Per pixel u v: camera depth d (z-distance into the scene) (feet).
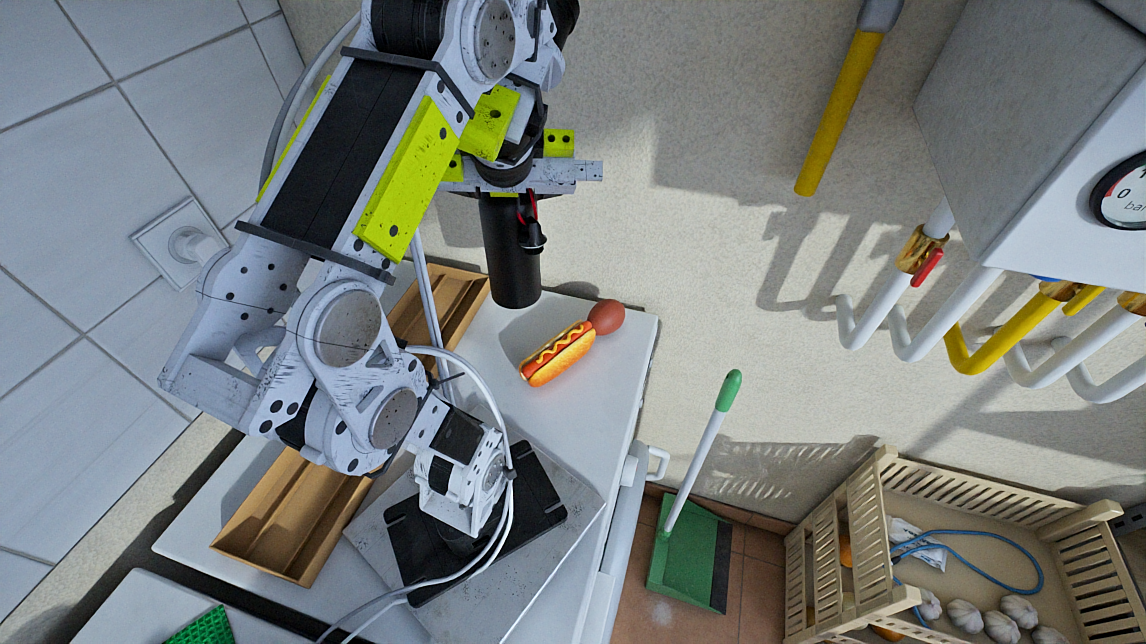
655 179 2.290
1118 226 0.974
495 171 1.338
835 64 1.730
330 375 0.773
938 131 1.483
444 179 1.465
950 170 1.357
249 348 0.882
